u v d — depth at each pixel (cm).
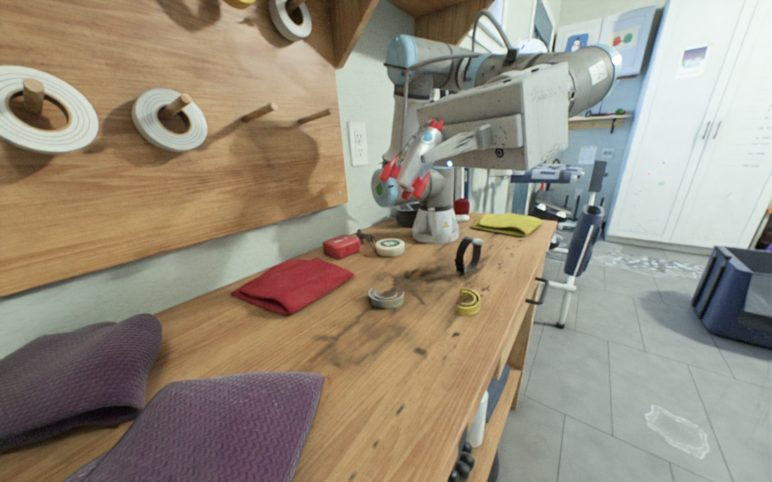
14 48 28.5
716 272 150.0
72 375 24.8
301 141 58.3
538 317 165.0
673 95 216.2
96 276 38.1
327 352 34.3
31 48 29.3
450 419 25.5
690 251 244.5
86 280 37.4
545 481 86.4
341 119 68.9
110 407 25.4
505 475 88.4
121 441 19.5
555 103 19.5
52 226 32.7
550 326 156.8
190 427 19.5
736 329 137.4
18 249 31.0
